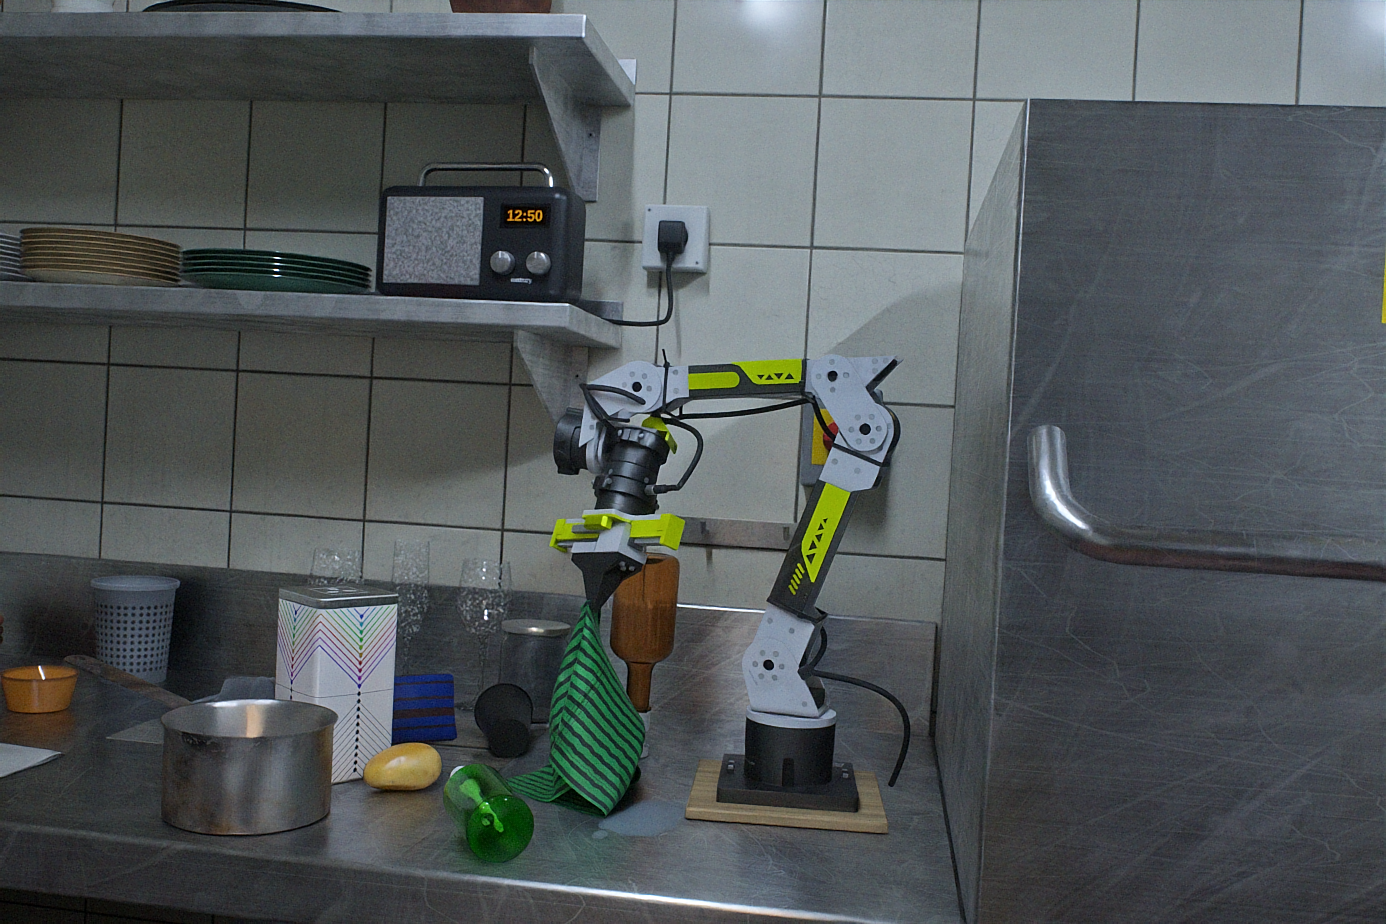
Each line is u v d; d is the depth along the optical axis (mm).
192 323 1723
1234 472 928
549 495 1784
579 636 1339
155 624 1739
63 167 1884
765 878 1109
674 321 1756
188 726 1237
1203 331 930
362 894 1048
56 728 1475
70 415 1887
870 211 1716
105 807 1197
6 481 1903
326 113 1825
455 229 1600
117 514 1878
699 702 1734
